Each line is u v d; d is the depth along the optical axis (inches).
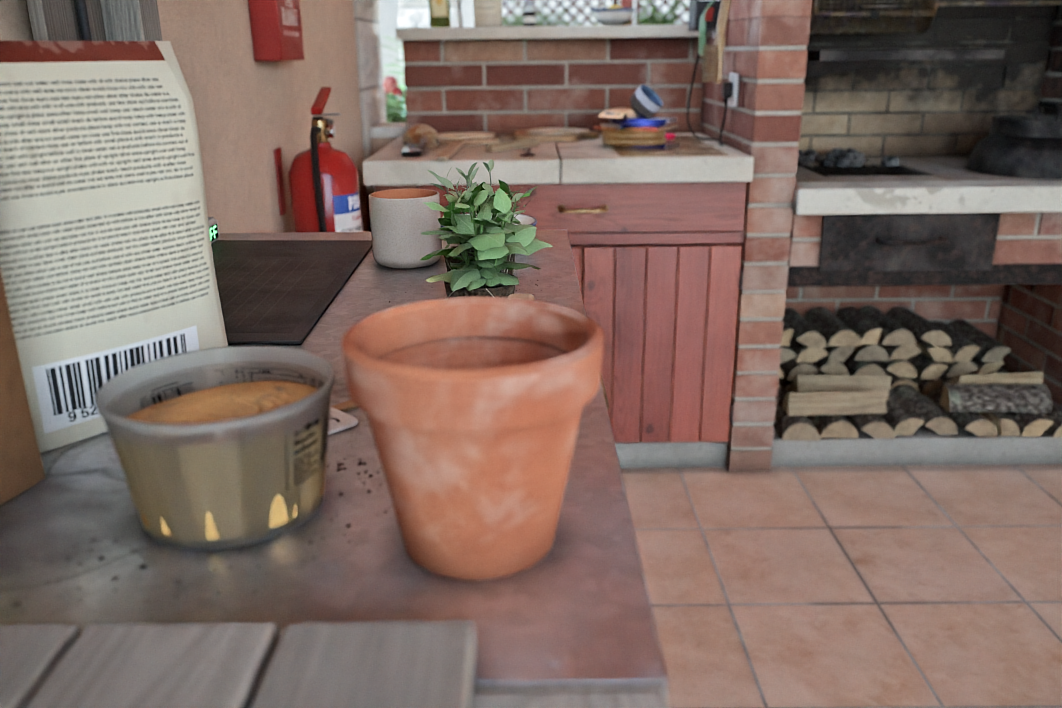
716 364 94.25
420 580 16.06
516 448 14.73
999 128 95.45
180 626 13.56
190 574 16.32
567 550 16.97
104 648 13.08
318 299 33.93
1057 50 106.70
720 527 86.97
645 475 97.80
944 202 87.23
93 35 40.43
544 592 15.66
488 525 15.39
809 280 91.06
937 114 110.73
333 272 38.04
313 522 18.09
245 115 66.53
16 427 19.16
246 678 12.43
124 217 21.73
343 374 26.43
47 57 20.95
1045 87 109.09
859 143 111.93
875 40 107.87
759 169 87.40
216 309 24.50
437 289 35.83
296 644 13.12
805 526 86.98
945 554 81.91
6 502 19.04
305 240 44.52
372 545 17.22
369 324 16.60
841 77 109.30
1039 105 96.45
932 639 70.16
